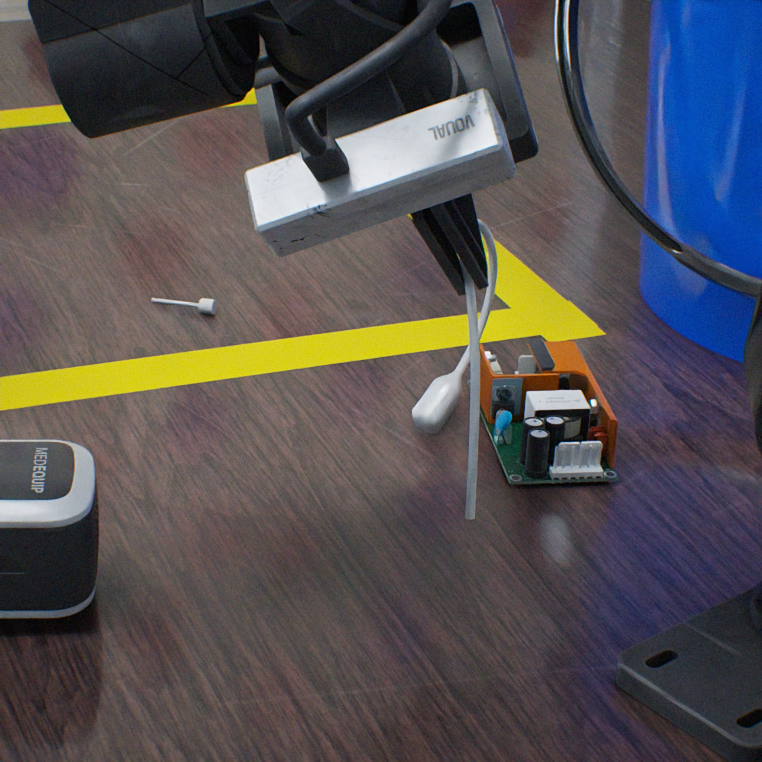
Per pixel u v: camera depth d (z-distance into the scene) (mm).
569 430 911
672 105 1005
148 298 1055
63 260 1095
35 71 1390
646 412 964
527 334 1036
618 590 819
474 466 827
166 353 997
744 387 993
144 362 986
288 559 829
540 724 733
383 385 977
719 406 973
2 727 715
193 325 1028
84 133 706
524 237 1155
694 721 727
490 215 1183
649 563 839
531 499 883
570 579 825
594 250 1143
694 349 1030
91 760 701
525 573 828
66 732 715
